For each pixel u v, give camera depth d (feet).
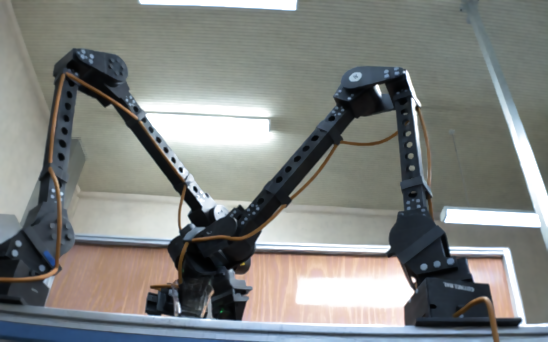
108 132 16.553
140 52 14.018
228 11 12.958
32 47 13.921
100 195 18.978
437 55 13.697
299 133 16.256
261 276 6.486
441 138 16.138
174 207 19.004
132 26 13.348
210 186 18.475
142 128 3.458
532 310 16.890
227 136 16.512
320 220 18.951
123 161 17.620
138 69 14.482
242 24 13.236
